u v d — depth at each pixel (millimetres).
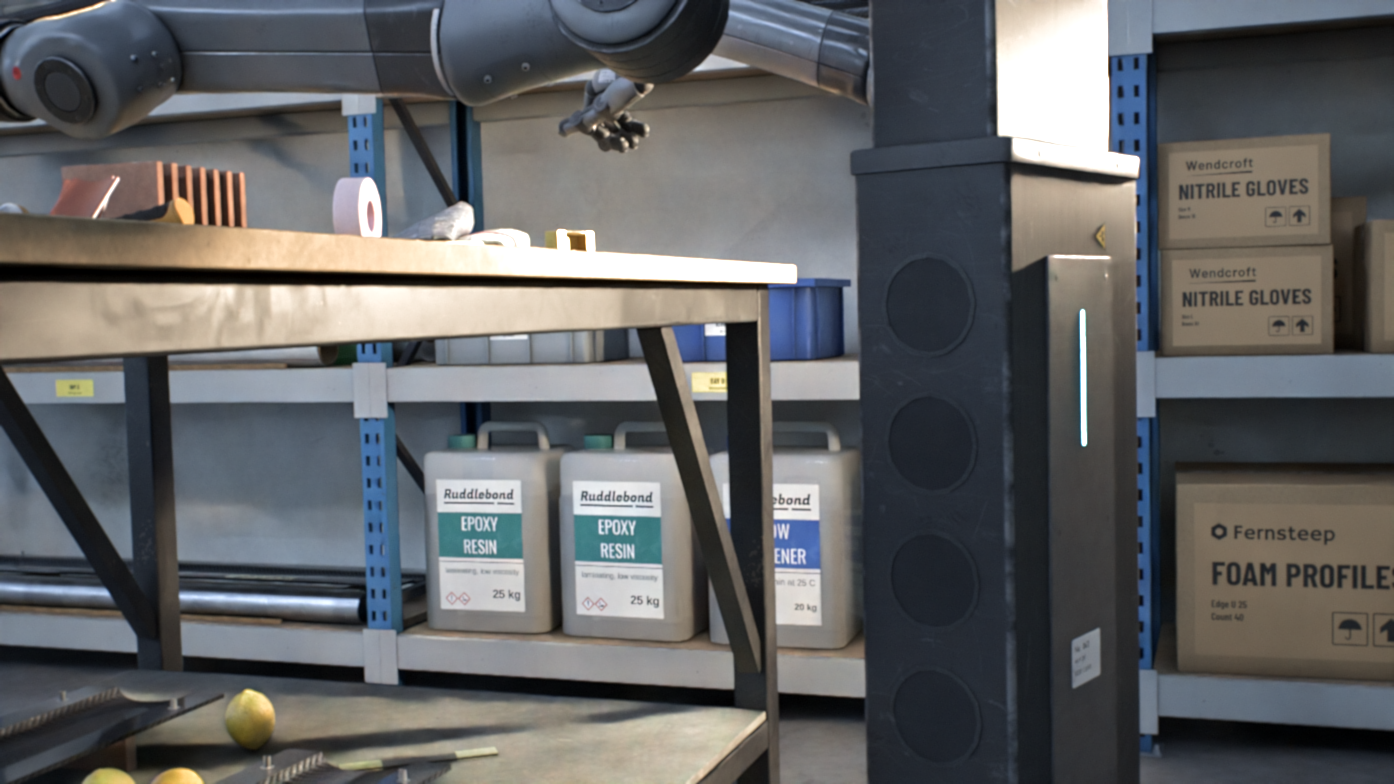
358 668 3713
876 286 965
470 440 3472
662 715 2023
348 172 4045
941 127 946
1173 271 2823
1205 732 2981
